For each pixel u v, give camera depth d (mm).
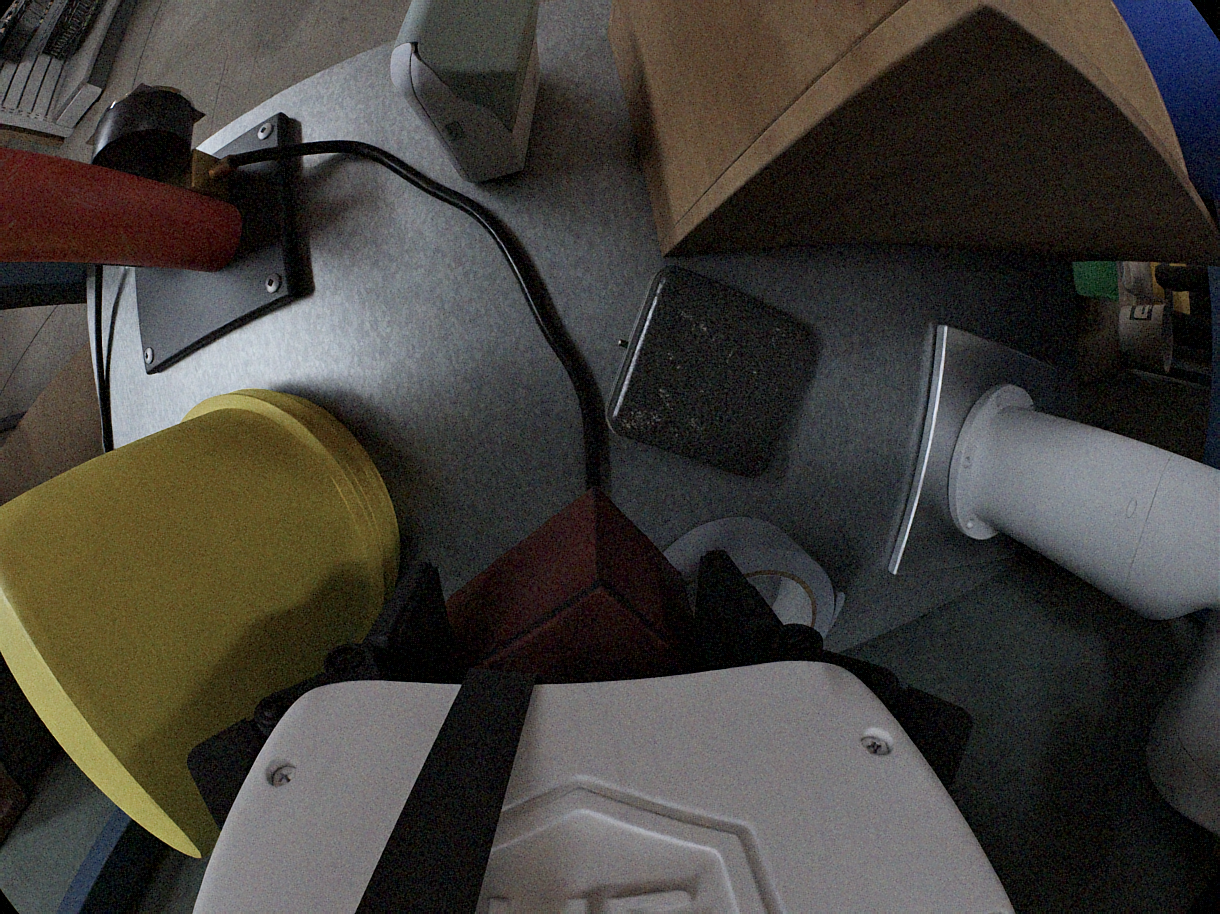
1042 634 210
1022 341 231
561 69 174
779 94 65
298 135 167
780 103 66
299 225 184
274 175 163
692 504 243
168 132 87
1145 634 128
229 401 170
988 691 196
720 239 174
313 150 162
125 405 195
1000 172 65
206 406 169
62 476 65
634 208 199
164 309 173
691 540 236
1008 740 151
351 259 194
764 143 79
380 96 168
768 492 244
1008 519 199
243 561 115
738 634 96
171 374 196
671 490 239
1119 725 92
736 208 122
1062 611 216
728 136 94
